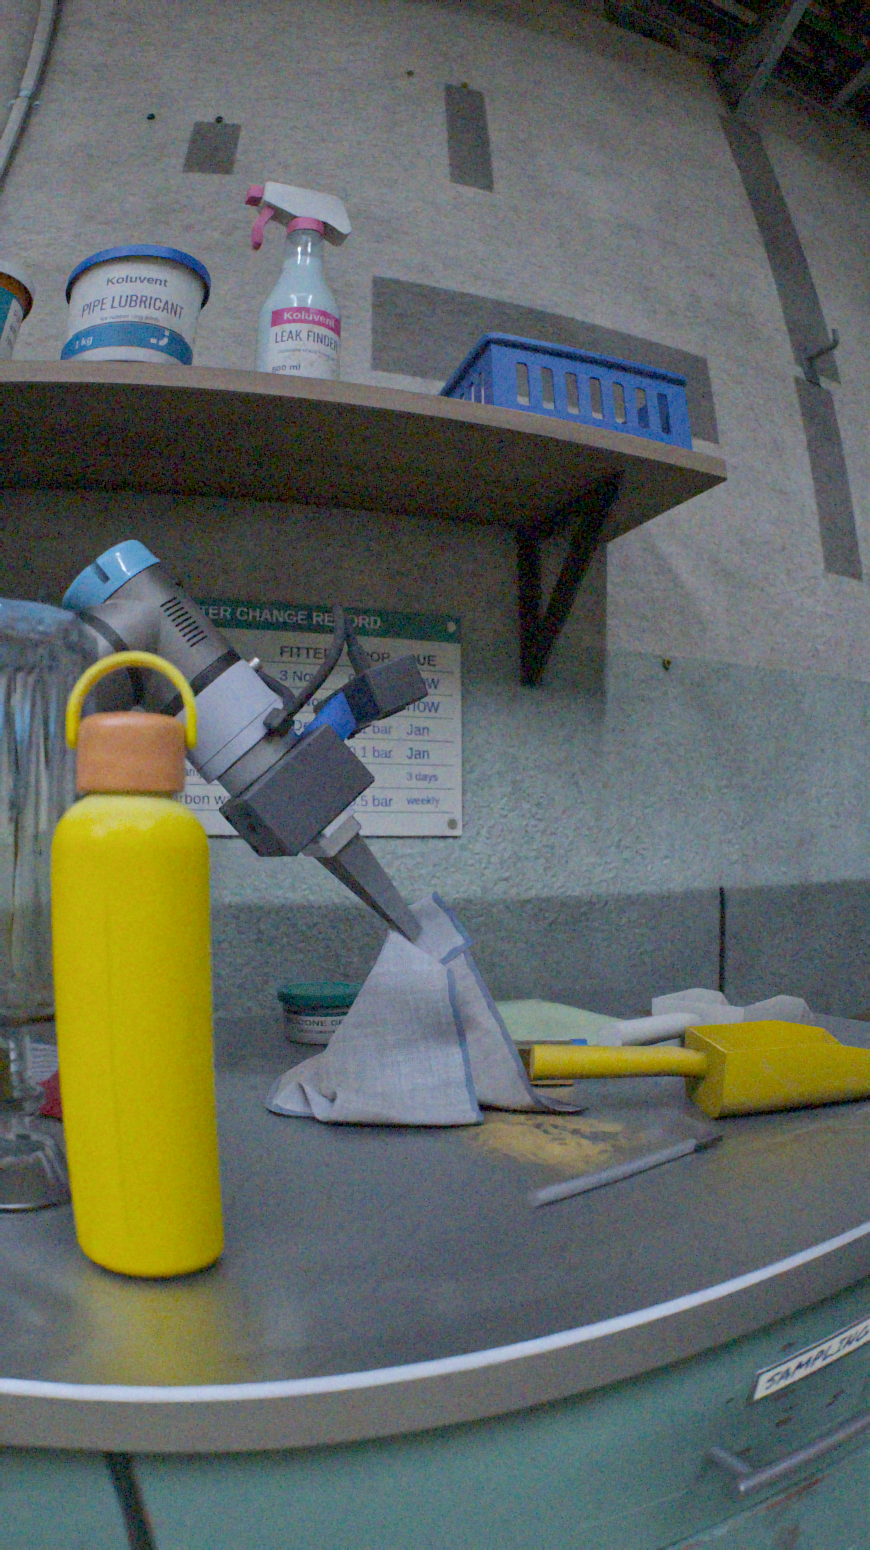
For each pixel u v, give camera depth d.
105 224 0.807
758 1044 0.531
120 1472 0.224
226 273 0.852
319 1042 0.697
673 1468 0.278
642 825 0.978
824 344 1.152
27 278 0.595
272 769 0.496
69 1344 0.222
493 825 0.918
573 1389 0.244
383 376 0.905
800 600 1.080
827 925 1.069
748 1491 0.245
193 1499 0.215
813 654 1.082
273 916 0.840
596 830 0.958
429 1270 0.301
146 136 0.821
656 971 0.976
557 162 1.010
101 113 0.801
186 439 0.704
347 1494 0.233
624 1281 0.281
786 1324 0.297
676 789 0.995
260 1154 0.433
